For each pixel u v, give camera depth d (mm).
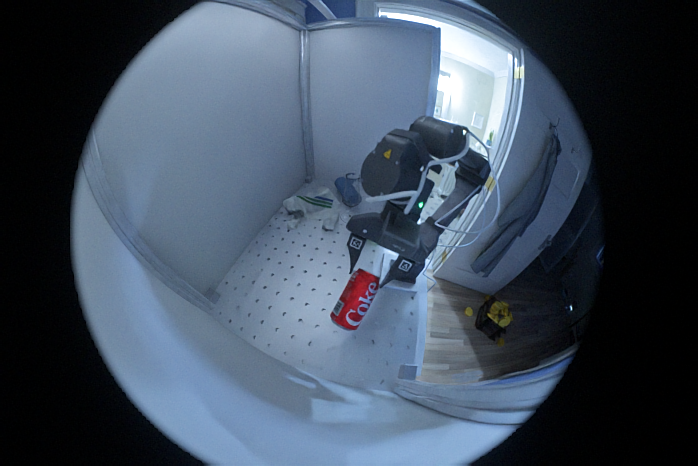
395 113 574
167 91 97
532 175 374
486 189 743
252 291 428
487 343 772
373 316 387
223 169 369
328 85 552
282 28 231
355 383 255
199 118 224
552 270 1030
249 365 149
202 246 351
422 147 133
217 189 369
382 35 292
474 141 1728
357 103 591
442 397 101
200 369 60
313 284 460
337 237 603
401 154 129
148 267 160
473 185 292
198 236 333
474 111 1384
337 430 54
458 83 1193
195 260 329
